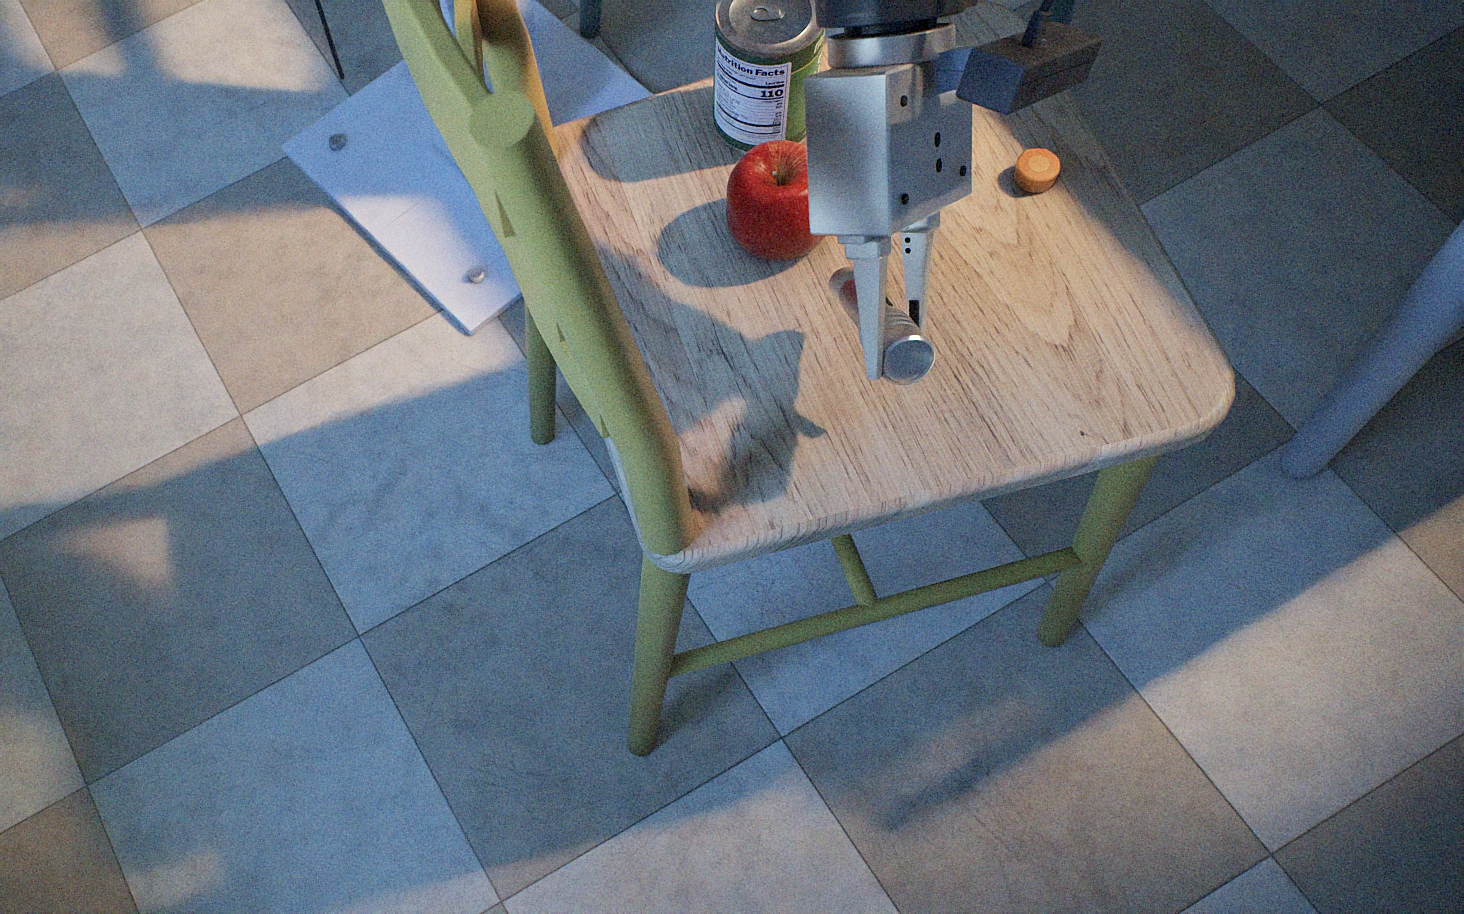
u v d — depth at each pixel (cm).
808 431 92.1
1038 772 124.5
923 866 122.1
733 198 94.5
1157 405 90.1
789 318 96.1
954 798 124.4
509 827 127.8
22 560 146.0
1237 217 147.4
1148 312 93.1
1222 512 133.3
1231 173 149.9
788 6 94.6
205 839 130.6
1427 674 124.4
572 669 133.8
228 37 175.9
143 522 146.4
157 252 162.1
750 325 96.2
